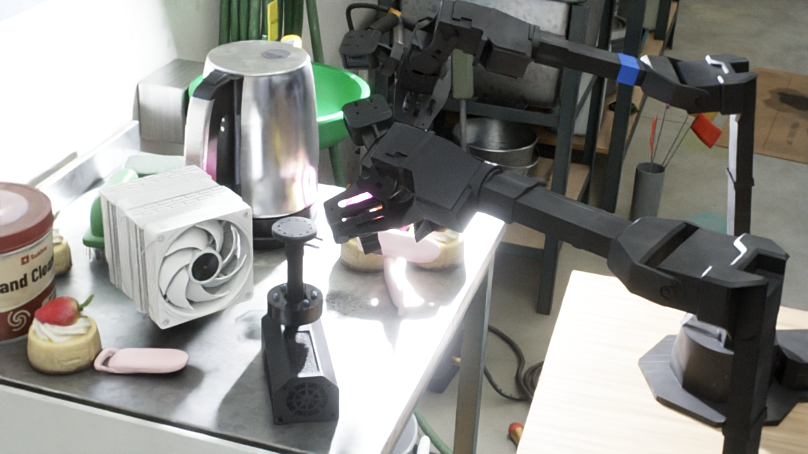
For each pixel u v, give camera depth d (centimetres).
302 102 143.3
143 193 127.8
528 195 99.8
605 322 165.2
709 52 511.7
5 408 121.3
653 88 130.9
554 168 285.8
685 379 149.1
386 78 289.0
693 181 386.5
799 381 149.7
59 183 155.8
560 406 146.5
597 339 161.0
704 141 329.3
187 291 126.9
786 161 405.6
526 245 298.8
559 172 285.8
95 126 177.9
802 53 516.7
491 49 129.8
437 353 131.9
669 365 154.4
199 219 122.8
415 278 145.3
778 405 147.4
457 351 271.9
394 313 137.6
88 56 172.3
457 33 130.0
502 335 293.4
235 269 131.4
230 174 143.8
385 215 115.8
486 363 283.5
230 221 125.3
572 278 176.2
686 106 130.0
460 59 257.6
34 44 158.4
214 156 139.3
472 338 168.3
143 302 126.4
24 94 158.3
